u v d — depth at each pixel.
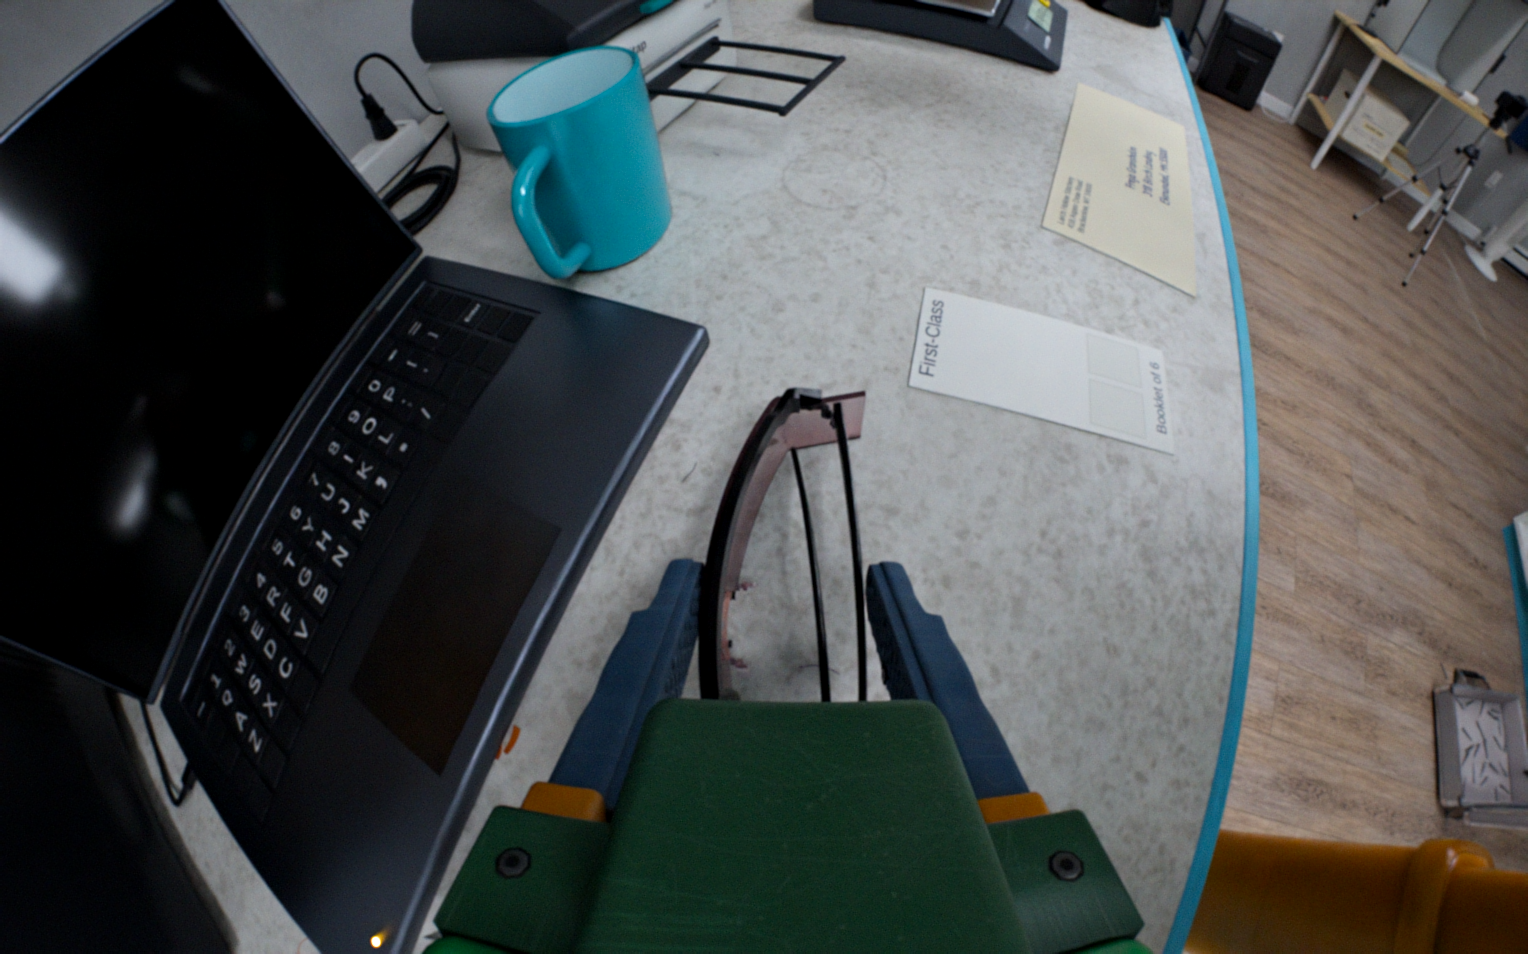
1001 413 0.226
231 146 0.168
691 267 0.279
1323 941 0.201
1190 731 0.158
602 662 0.190
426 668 0.175
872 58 0.391
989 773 0.077
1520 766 0.558
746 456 0.172
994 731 0.087
